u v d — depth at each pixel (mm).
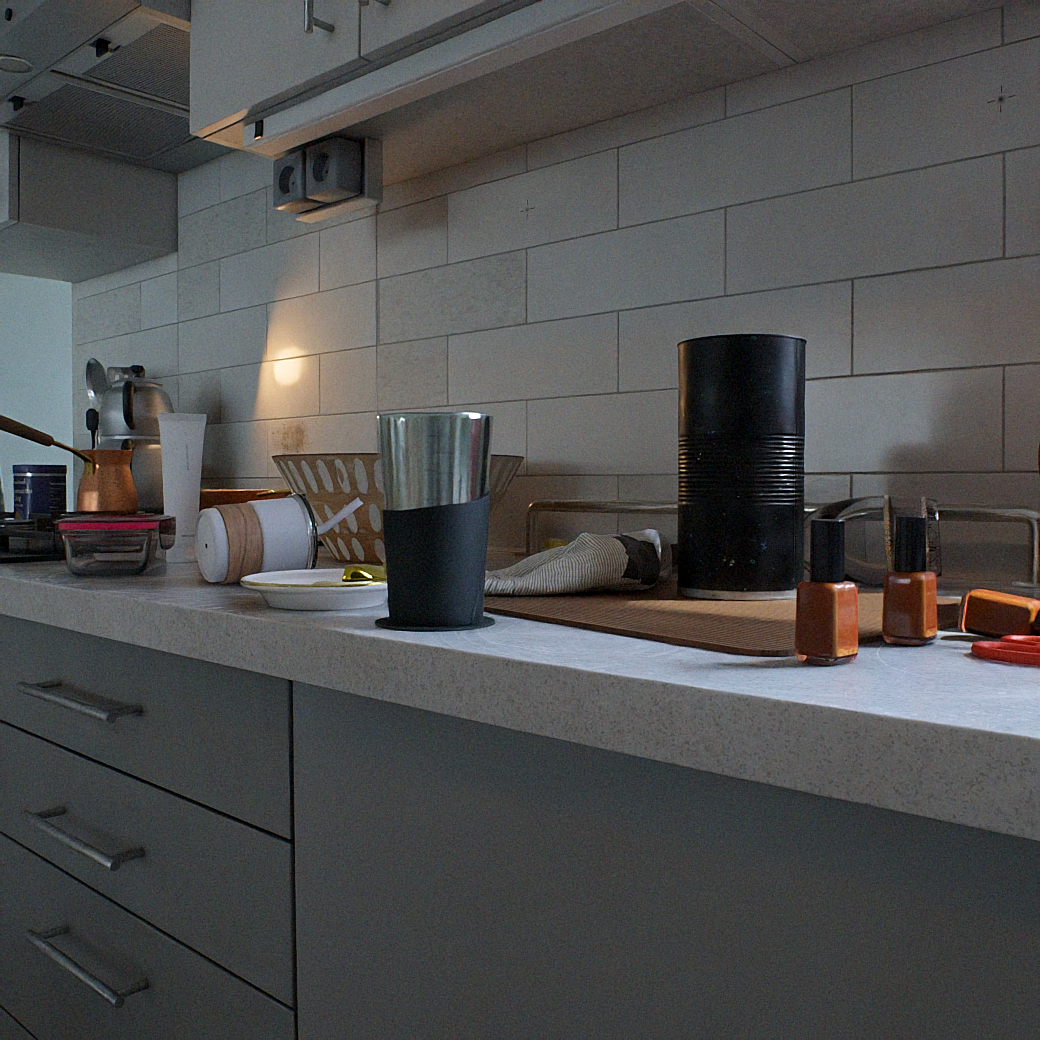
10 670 1033
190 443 1157
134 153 1803
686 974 481
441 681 552
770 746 419
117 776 876
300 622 650
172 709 808
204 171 1848
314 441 1638
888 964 413
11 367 3344
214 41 1236
